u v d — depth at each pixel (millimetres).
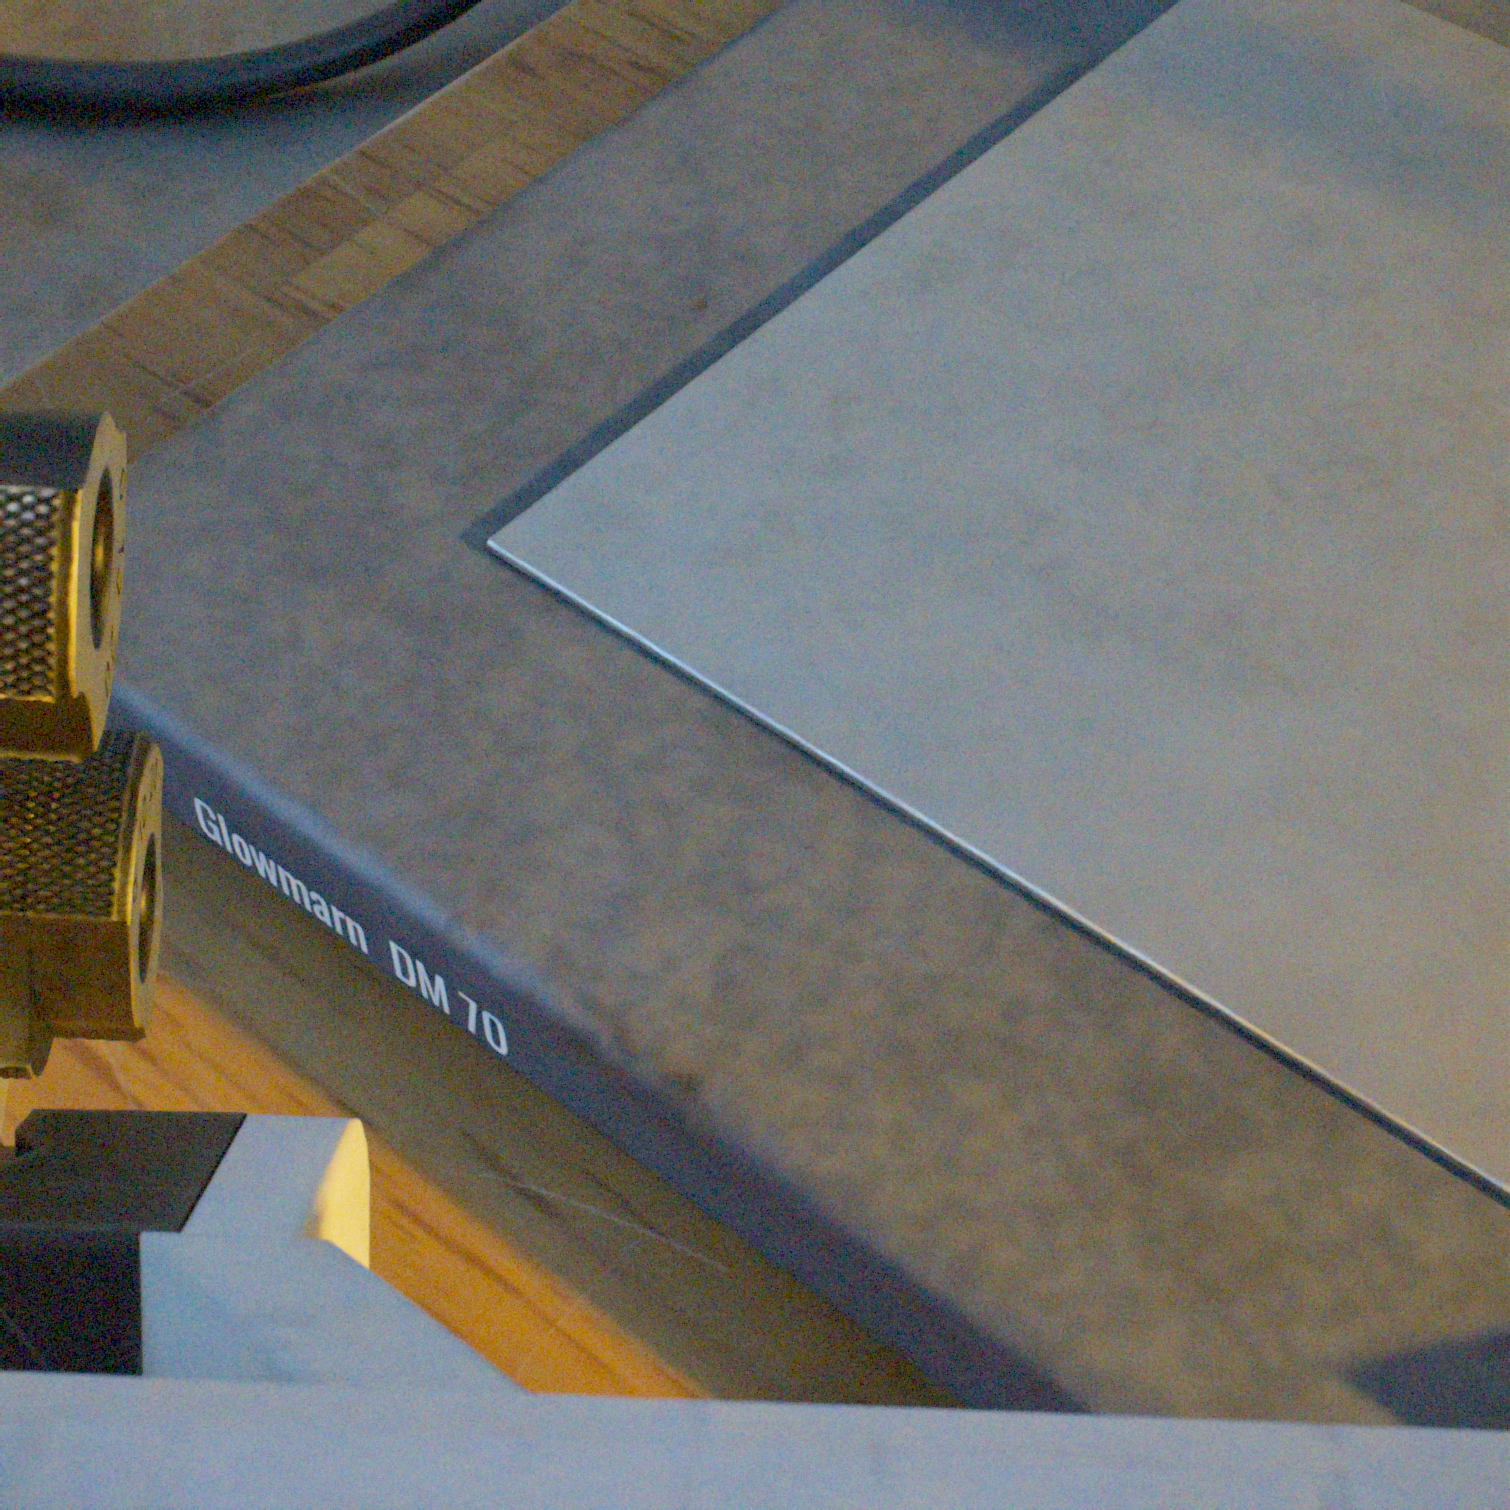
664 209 317
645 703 271
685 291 309
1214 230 309
